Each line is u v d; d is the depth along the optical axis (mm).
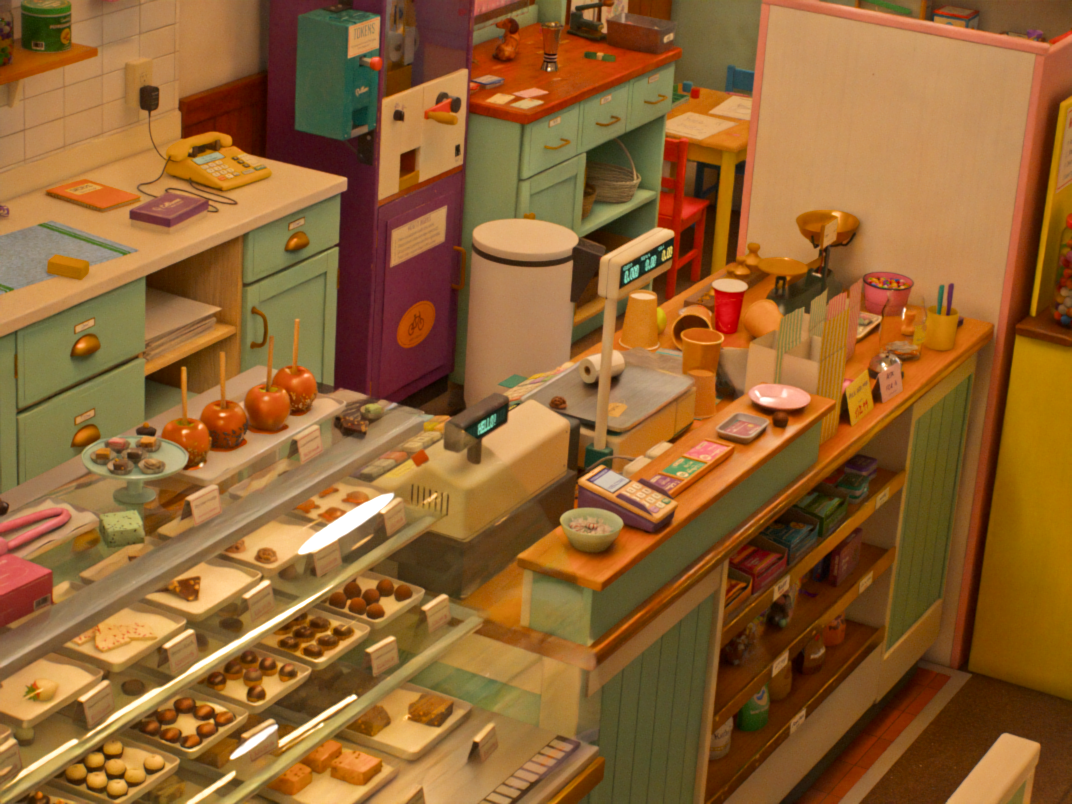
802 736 5438
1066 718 6072
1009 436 6022
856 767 5790
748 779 5191
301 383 4170
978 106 5798
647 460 4719
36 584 3485
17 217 6211
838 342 5114
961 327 5871
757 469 4737
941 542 6068
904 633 5970
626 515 4404
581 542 4287
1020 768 2240
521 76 7757
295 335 4164
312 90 6813
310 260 6652
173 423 3956
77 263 5839
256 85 7153
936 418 5793
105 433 6017
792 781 5450
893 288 5903
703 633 4797
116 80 6619
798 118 6027
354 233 7105
